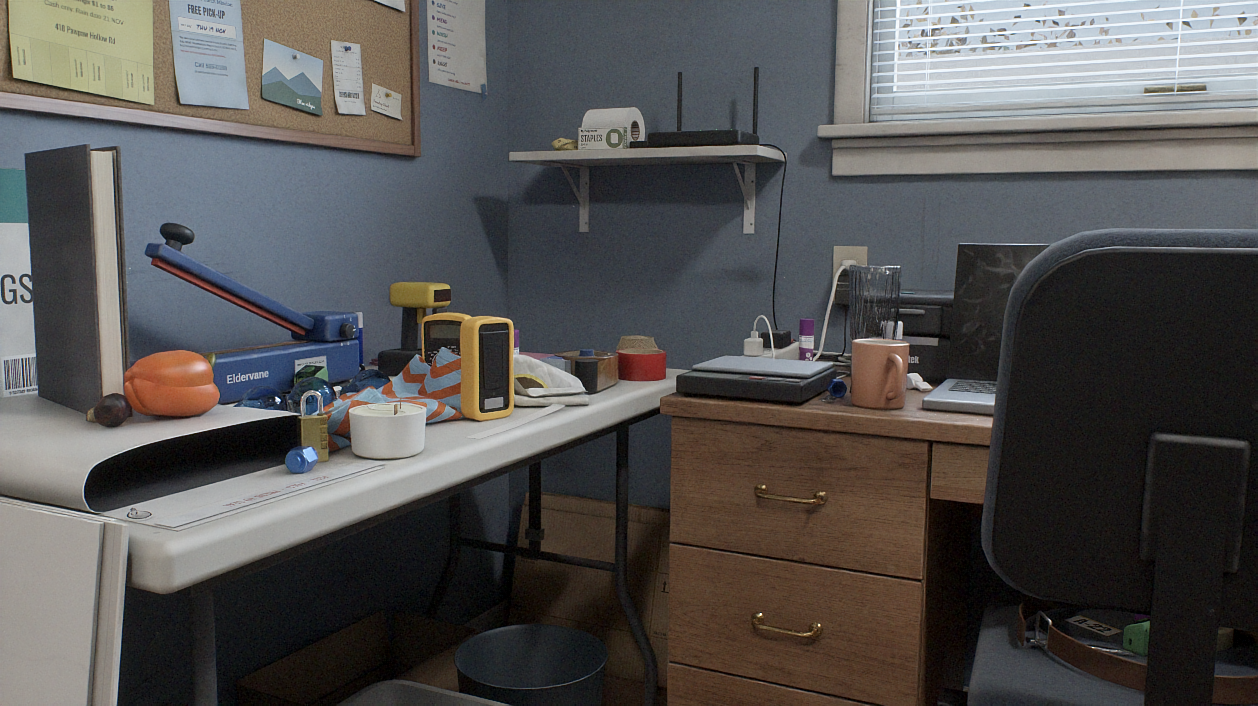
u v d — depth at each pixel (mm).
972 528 2005
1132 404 1021
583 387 1540
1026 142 1870
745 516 1504
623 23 2222
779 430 1467
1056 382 1048
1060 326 1036
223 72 1599
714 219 2176
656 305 2256
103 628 828
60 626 843
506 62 2357
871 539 1424
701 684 1564
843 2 1995
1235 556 992
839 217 2058
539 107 2335
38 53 1320
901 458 1394
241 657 1723
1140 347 1007
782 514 1478
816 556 1462
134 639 1526
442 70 2133
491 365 1370
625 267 2280
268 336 1735
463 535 2312
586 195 2299
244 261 1676
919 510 1390
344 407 1169
